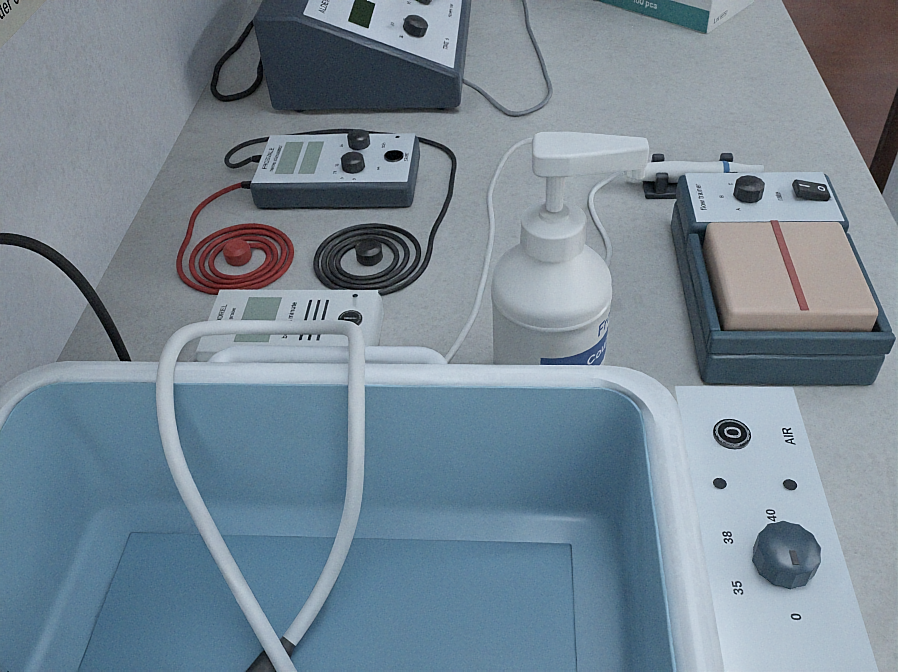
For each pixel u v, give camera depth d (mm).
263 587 435
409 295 630
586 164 415
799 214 591
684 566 323
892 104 1593
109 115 675
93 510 471
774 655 316
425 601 424
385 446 431
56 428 427
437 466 440
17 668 404
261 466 449
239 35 963
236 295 602
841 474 498
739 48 879
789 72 838
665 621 310
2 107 536
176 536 459
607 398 394
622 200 701
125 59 702
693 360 569
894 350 566
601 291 465
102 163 664
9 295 544
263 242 682
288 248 673
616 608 420
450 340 594
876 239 649
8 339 544
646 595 356
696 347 565
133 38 716
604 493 443
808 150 739
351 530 400
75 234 625
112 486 470
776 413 399
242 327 460
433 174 743
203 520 399
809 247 557
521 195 714
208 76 889
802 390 545
